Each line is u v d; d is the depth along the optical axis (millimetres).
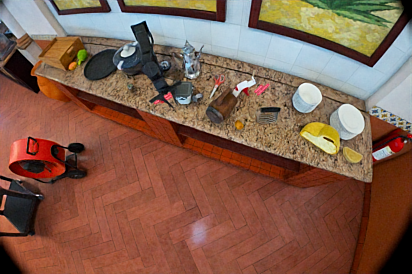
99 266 1355
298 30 803
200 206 1609
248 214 1539
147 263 1381
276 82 1099
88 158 1908
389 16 474
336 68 910
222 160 1707
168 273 1333
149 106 1083
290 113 989
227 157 1690
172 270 1346
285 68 1101
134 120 1958
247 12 861
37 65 1808
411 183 856
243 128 969
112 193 1710
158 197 1672
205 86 1120
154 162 1841
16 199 1493
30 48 1850
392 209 981
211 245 1437
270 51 1033
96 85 1211
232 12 896
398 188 999
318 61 935
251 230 1470
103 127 2086
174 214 1589
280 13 771
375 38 607
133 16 1160
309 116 970
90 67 1308
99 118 2153
